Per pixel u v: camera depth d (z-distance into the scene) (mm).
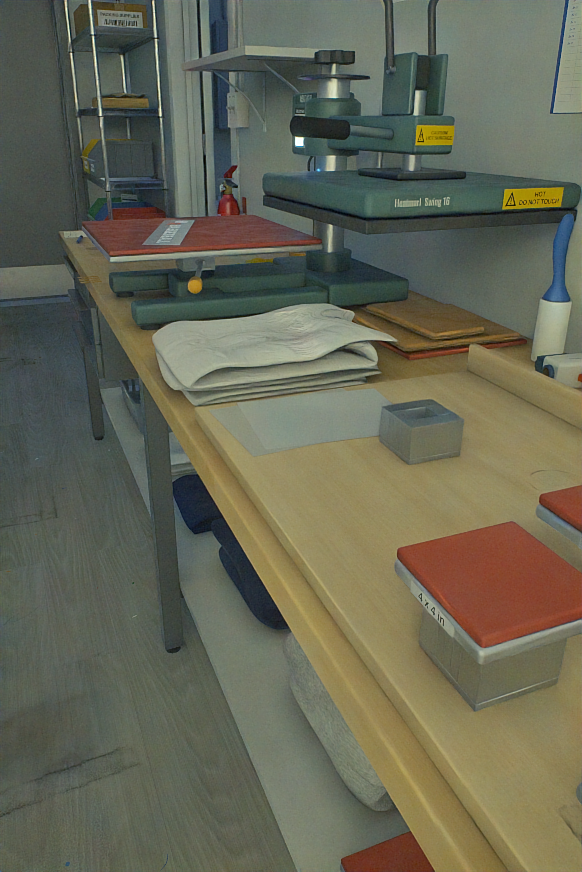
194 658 1636
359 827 1033
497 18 1268
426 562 460
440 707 448
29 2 4171
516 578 445
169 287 1491
